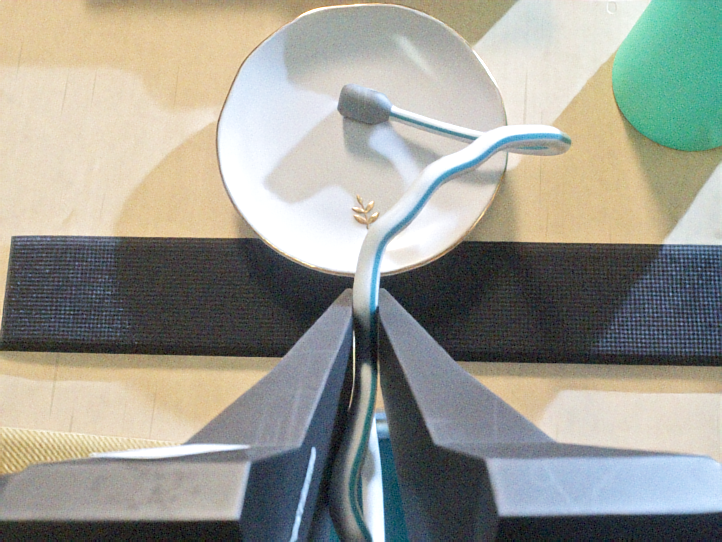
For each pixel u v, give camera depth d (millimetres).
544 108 237
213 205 235
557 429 216
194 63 246
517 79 240
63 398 225
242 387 223
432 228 220
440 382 86
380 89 235
